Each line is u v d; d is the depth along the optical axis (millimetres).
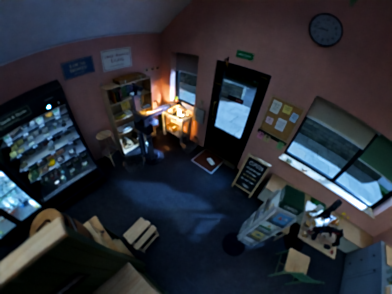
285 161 2376
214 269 1788
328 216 1375
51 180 1959
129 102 2984
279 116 2094
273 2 1243
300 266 1461
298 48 1423
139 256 1795
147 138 2606
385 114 1030
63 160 1915
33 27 768
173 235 2115
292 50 1486
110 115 2579
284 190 1017
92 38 1652
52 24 935
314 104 1778
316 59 1355
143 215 2287
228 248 2021
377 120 1138
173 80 3267
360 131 1455
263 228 1225
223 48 2063
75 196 2118
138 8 1553
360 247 1530
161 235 2088
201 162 3333
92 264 703
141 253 1833
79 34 1419
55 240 406
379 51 778
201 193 2752
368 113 1196
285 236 2192
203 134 3461
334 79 1329
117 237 1777
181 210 2453
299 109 1833
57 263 449
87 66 1875
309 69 1480
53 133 1631
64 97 1372
